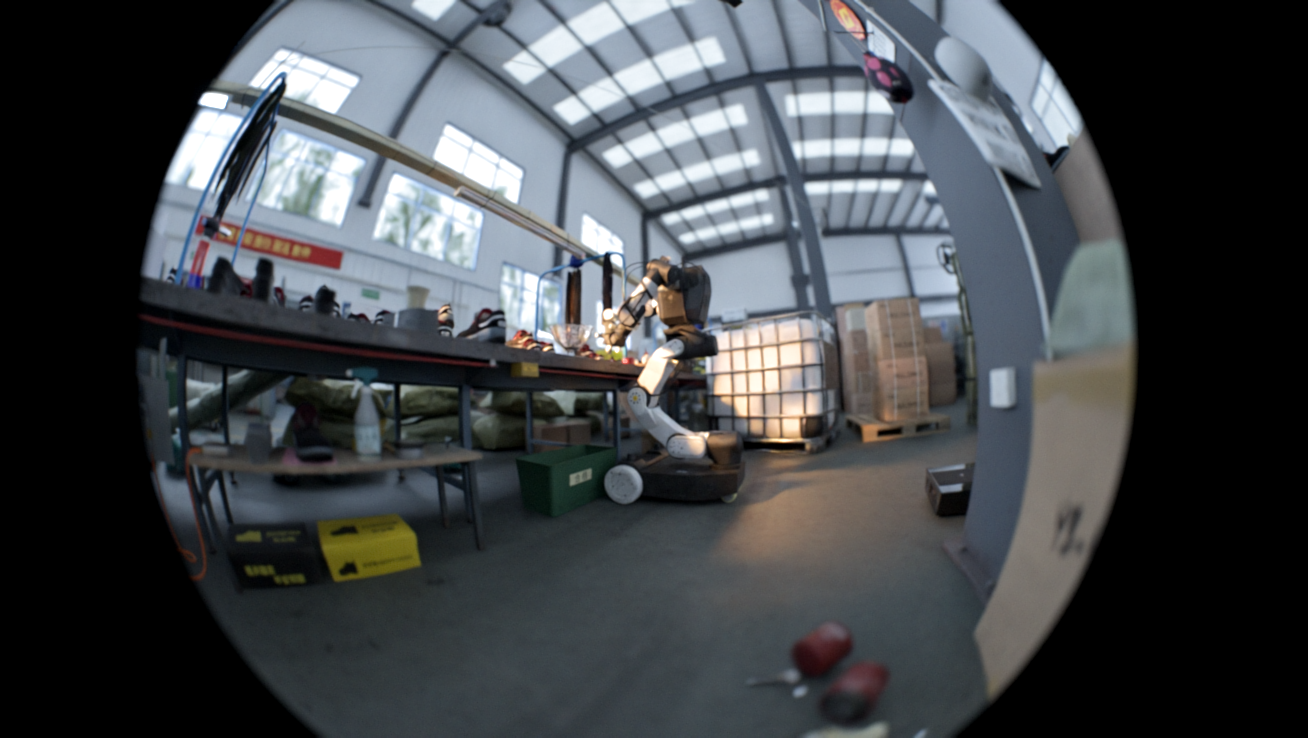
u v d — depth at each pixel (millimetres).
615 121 8923
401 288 4974
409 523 950
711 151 10798
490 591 639
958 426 1947
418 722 129
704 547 966
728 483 1384
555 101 7862
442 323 1253
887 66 408
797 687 261
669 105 7881
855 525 895
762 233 17619
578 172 10558
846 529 886
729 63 6521
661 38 5746
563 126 9059
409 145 4730
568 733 213
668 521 1238
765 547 901
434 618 454
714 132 9717
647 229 14822
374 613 373
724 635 488
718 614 574
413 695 190
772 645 419
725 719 238
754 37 5362
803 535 931
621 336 1896
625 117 8768
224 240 1366
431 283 5610
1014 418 326
